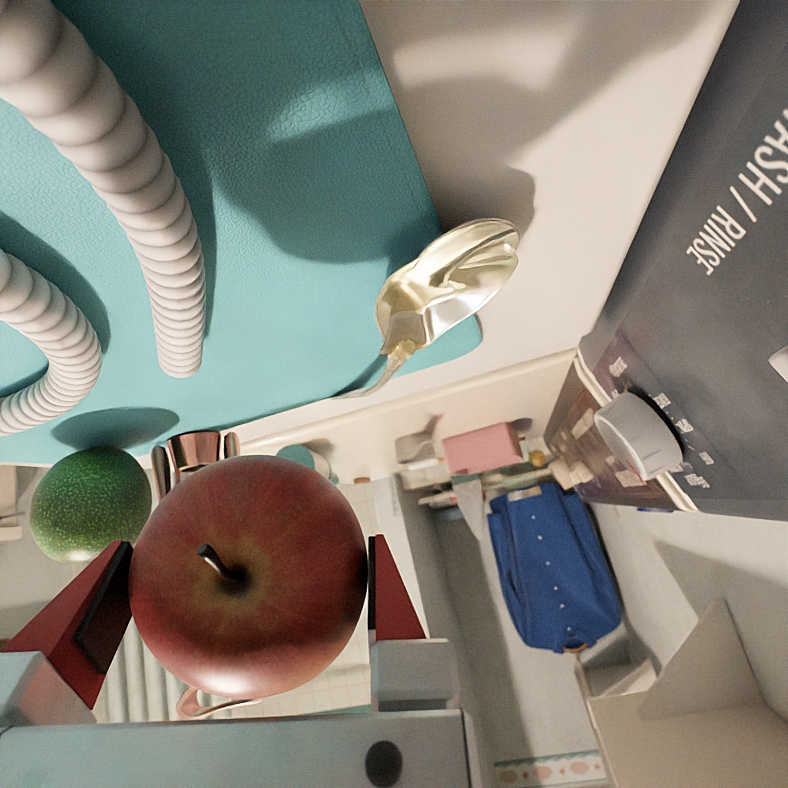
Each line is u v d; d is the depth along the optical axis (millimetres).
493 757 2382
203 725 80
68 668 107
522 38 110
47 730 80
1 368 195
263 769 75
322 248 166
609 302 315
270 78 102
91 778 74
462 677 2232
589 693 1895
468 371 454
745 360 213
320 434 573
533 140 143
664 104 141
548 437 1004
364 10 97
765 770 686
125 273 154
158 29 88
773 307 176
